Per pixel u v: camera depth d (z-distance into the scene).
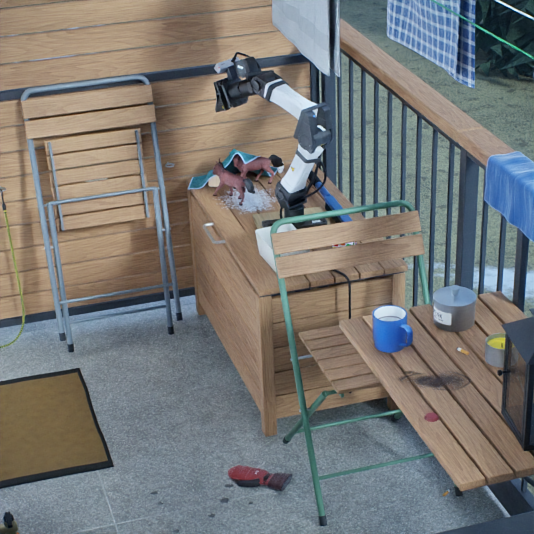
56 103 4.163
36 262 4.469
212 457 3.895
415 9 3.250
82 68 4.180
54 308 4.577
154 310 4.728
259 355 3.850
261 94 3.877
